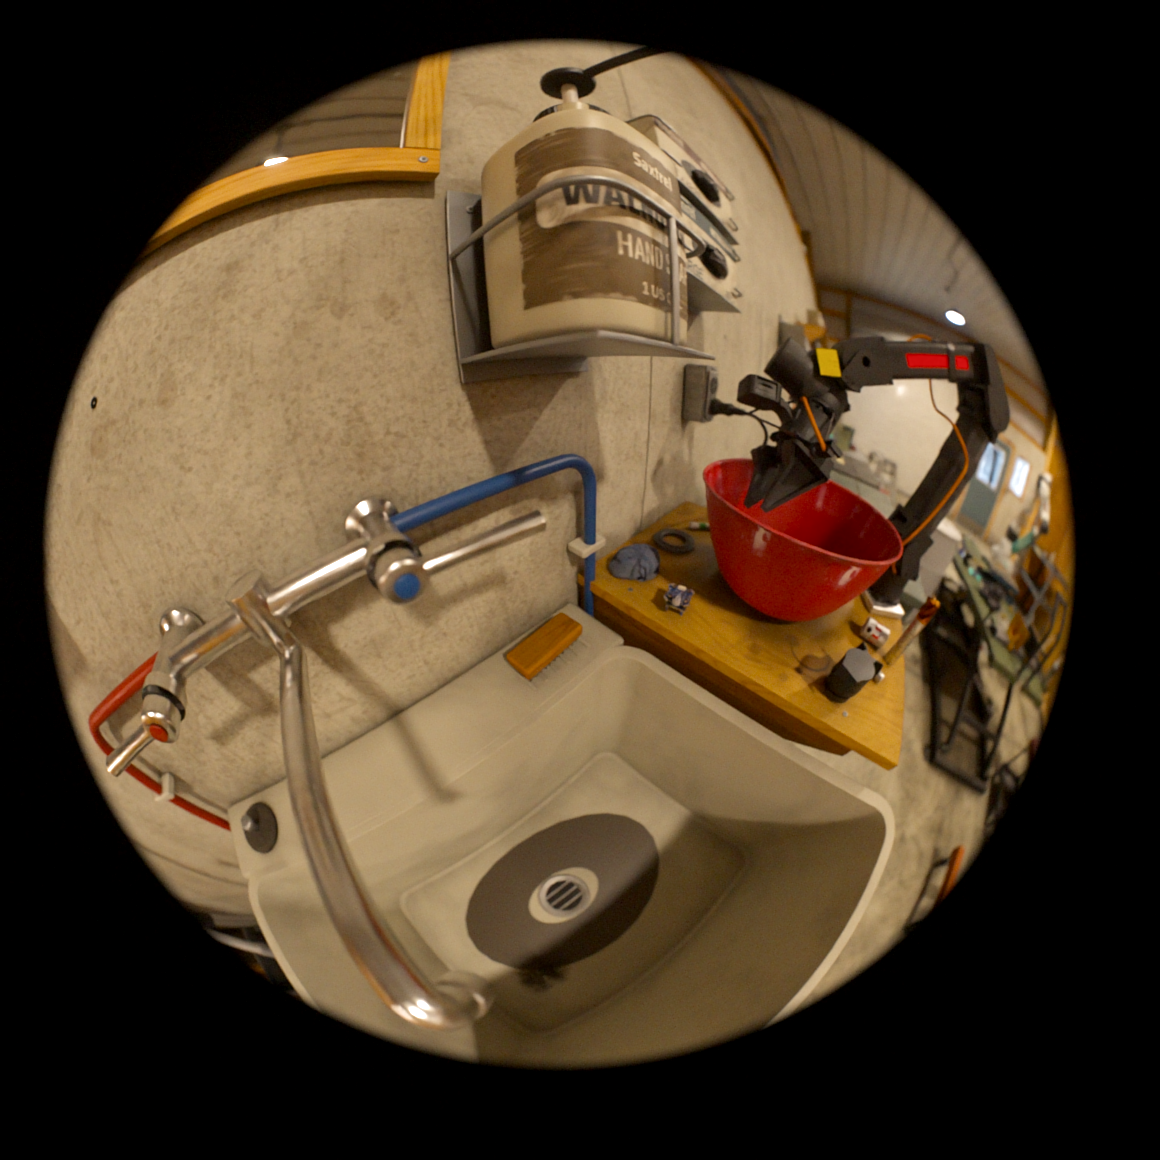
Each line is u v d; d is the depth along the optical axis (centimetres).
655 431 42.9
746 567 28.0
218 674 13.0
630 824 38.1
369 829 17.0
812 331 98.7
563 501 35.3
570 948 18.6
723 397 57.5
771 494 26.5
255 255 5.1
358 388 15.8
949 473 14.7
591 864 32.5
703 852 31.0
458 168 9.1
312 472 15.9
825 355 19.9
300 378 12.5
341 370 14.3
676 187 8.7
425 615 27.9
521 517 18.0
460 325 17.8
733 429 70.0
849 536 30.5
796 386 24.2
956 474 13.8
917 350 11.2
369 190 7.0
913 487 289.5
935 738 44.6
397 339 15.9
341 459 17.1
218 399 8.7
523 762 30.9
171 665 6.8
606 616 42.9
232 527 12.5
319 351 12.5
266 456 12.9
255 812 13.0
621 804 41.6
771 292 62.0
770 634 30.2
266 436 12.4
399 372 17.2
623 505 44.9
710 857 29.8
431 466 22.5
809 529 37.5
